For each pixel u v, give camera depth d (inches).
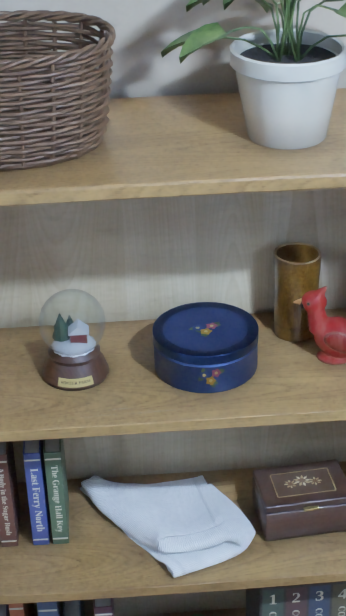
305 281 72.38
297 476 77.77
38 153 61.32
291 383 70.59
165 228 74.13
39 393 70.30
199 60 70.48
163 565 75.16
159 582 73.86
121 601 88.48
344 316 76.82
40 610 76.46
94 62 60.49
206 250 75.06
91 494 79.90
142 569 74.89
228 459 82.88
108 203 73.04
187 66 70.60
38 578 74.34
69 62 59.48
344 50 61.75
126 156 62.82
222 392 69.98
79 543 77.07
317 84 61.00
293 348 73.78
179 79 70.95
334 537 76.96
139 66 70.39
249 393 69.83
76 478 82.73
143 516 77.21
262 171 60.85
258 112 62.34
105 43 60.63
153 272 75.52
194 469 83.08
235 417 67.90
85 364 70.29
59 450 73.91
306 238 75.16
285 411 68.23
